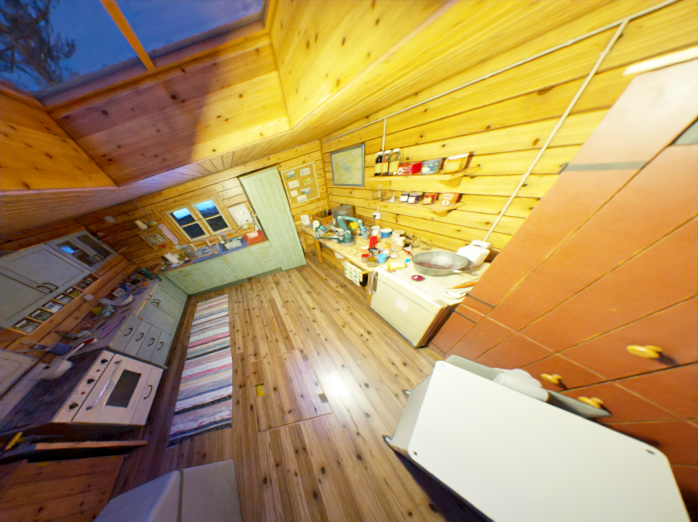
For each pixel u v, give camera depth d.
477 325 0.911
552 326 0.639
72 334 1.669
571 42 0.625
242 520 0.969
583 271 0.515
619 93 0.597
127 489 1.210
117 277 2.576
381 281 1.409
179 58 0.695
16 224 1.201
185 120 0.836
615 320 0.505
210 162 1.246
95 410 1.224
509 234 1.037
